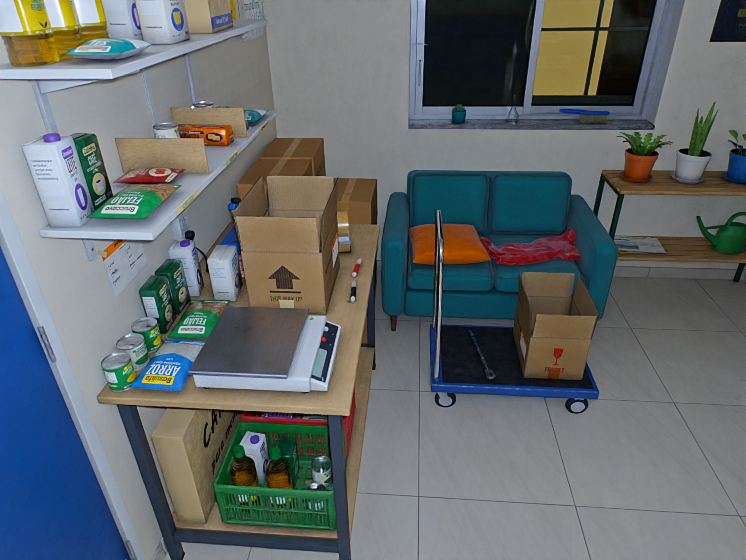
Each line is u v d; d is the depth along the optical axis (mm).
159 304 1621
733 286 3373
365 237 2260
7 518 1134
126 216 1184
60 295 1283
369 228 2338
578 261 2839
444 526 1954
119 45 1058
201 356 1451
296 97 3094
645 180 2913
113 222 1210
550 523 1957
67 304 1310
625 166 2961
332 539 1766
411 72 3074
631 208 3261
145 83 1634
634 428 2352
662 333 2955
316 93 3072
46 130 1215
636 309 3166
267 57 2966
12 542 1151
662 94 2918
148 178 1405
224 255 1782
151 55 1143
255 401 1406
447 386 2375
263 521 1789
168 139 1452
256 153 2812
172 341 1607
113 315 1512
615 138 3058
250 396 1423
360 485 2116
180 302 1768
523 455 2232
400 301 2840
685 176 2912
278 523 1780
